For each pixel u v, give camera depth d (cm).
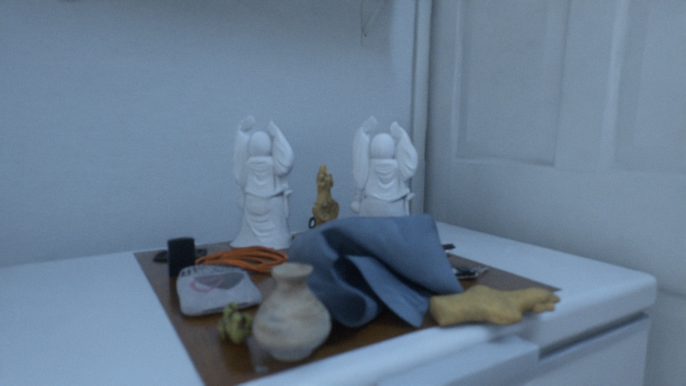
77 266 70.4
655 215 79.5
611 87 85.0
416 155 78.0
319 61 109.6
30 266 70.3
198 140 96.5
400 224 58.6
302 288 41.5
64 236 85.7
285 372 39.9
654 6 78.4
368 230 57.9
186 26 92.4
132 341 45.6
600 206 87.7
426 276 56.7
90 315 51.9
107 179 88.2
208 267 63.6
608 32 84.7
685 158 76.0
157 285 61.6
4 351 43.7
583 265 74.5
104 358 42.2
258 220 81.4
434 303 50.8
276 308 40.6
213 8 94.8
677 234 76.9
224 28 96.5
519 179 103.4
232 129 100.1
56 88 82.1
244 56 99.5
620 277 68.6
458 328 49.4
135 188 91.1
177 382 38.2
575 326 59.0
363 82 117.3
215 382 38.1
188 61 93.4
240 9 97.8
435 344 46.2
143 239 93.1
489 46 109.3
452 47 119.6
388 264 58.4
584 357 62.0
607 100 85.6
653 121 79.3
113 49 86.0
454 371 43.5
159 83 91.0
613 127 85.8
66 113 83.3
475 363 45.1
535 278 67.2
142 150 90.8
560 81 94.6
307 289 42.1
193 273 59.9
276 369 40.2
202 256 74.6
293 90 106.8
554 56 95.2
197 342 45.2
